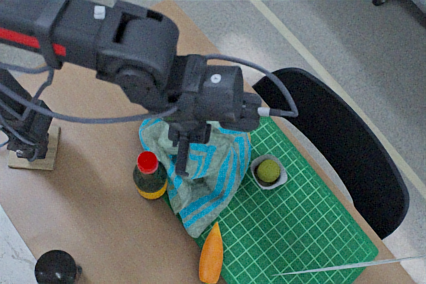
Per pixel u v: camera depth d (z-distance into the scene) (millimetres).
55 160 718
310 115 906
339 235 767
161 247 697
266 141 815
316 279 724
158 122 685
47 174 705
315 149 1682
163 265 685
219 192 723
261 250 726
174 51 372
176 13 900
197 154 625
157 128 668
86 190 709
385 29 2063
